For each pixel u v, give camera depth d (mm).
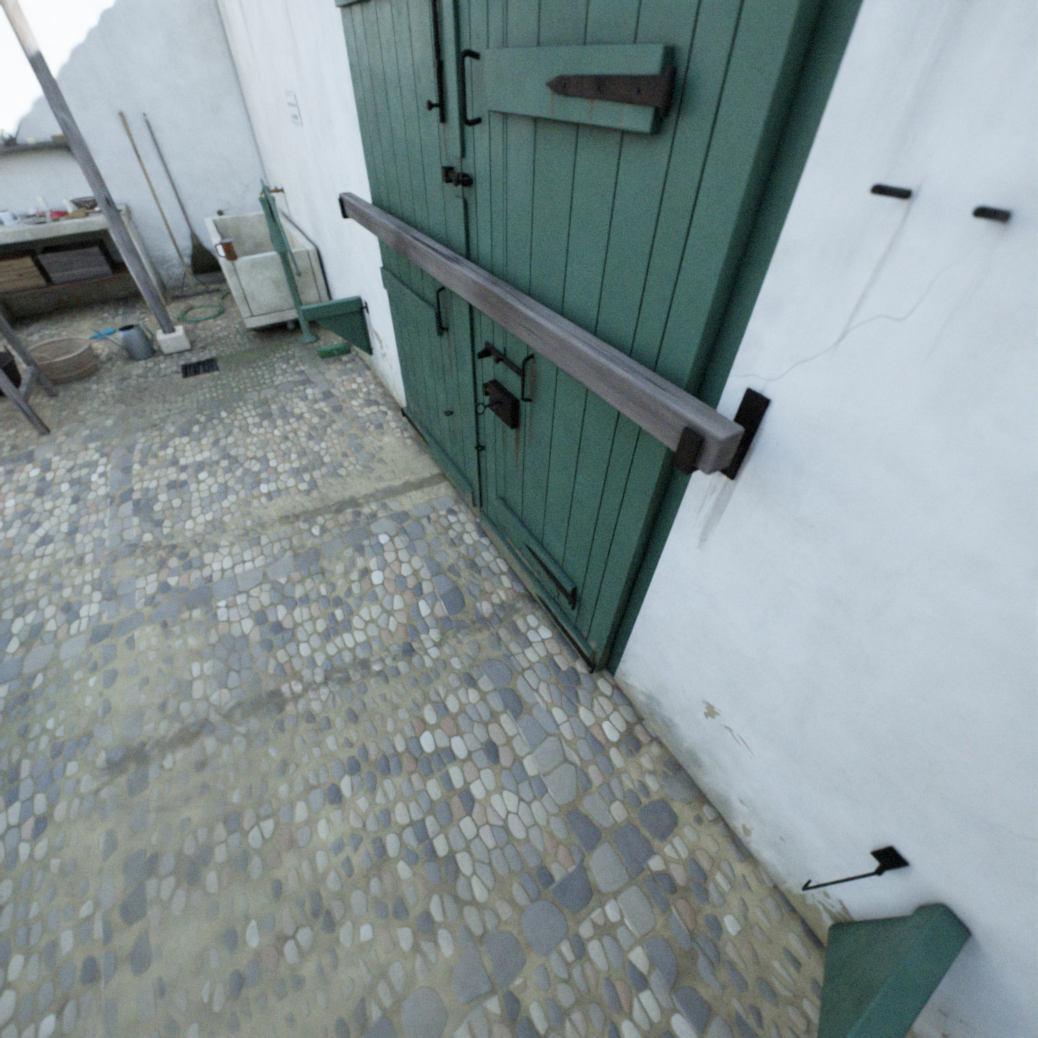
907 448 642
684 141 701
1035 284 473
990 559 601
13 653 1774
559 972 1178
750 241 724
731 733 1246
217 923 1226
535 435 1487
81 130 3662
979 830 737
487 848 1374
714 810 1455
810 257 657
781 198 661
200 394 3189
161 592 2005
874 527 722
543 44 863
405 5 1213
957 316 541
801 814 1115
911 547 685
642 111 717
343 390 3253
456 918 1254
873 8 495
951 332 552
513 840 1390
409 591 2042
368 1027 1094
